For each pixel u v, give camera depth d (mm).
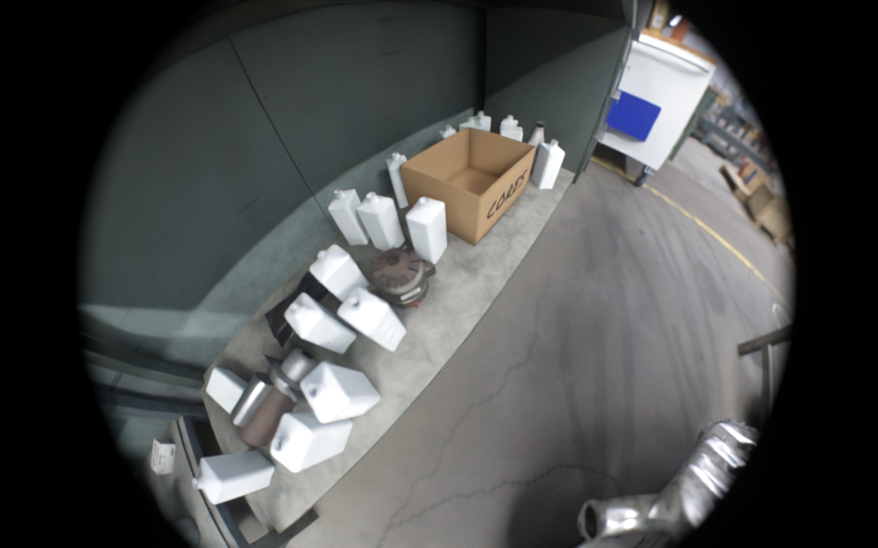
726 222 860
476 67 785
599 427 478
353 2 278
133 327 264
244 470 273
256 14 167
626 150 975
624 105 756
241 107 307
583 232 882
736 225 836
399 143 779
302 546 323
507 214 723
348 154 639
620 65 395
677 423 405
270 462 356
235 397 386
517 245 648
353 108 543
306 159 534
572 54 469
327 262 433
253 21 174
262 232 542
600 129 737
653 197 1011
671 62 424
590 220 920
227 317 549
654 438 407
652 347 571
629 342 600
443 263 635
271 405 356
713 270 679
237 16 145
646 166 935
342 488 452
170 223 297
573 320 677
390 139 733
